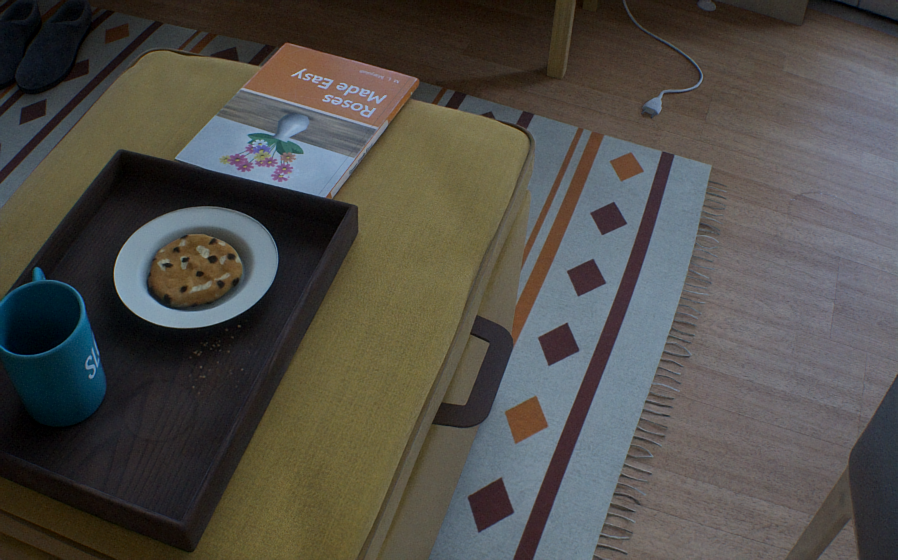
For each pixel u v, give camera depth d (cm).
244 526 72.6
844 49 201.4
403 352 84.9
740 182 168.1
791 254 156.3
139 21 196.7
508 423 131.6
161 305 84.5
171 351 82.5
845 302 149.3
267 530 72.5
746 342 143.1
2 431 75.8
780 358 141.1
